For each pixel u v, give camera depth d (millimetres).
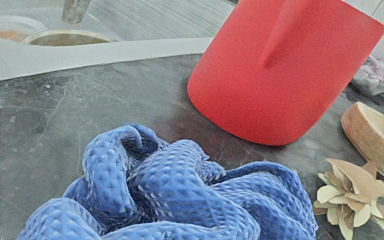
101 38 459
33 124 131
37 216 64
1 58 159
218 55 168
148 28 637
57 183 111
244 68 156
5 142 116
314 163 186
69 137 133
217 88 169
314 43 138
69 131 136
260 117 164
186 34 582
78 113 149
